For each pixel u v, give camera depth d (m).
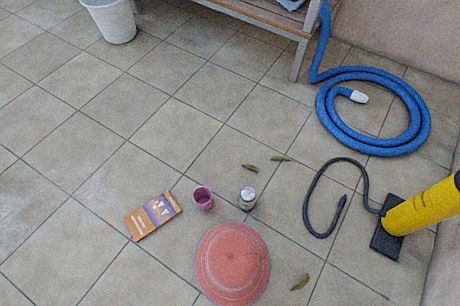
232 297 0.858
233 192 1.089
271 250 0.974
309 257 0.963
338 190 1.101
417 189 1.109
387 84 1.381
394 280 0.929
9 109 1.293
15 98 1.329
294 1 1.211
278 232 1.008
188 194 1.081
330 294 0.903
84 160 1.154
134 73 1.434
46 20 1.663
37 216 1.024
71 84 1.385
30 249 0.962
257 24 1.270
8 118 1.264
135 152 1.179
